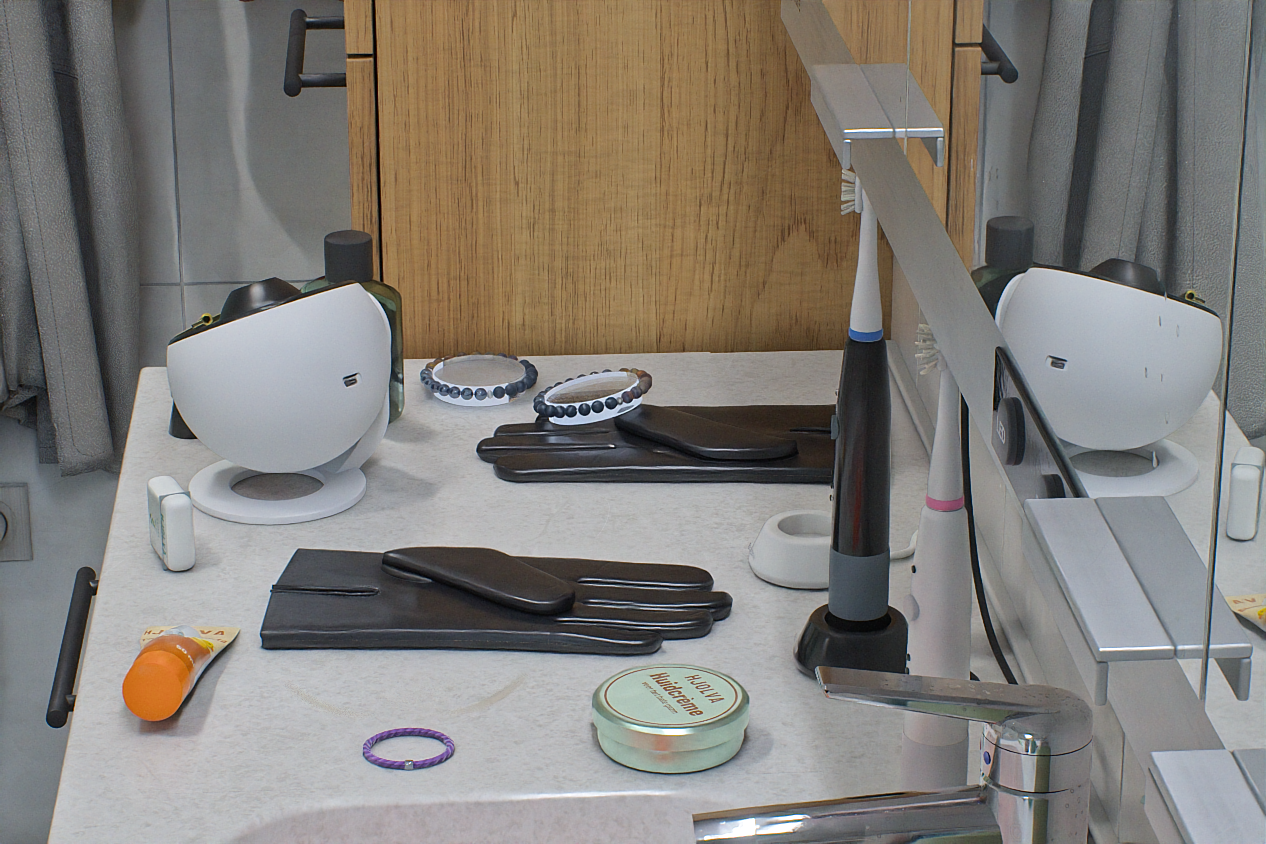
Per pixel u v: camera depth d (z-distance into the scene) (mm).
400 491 1911
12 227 2947
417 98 2079
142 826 1523
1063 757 1289
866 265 1608
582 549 1831
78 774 1572
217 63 3005
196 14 2987
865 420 1628
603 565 1781
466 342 2141
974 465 1855
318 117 3031
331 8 2994
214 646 1679
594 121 2093
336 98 3026
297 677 1674
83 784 1562
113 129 2939
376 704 1645
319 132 3036
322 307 1835
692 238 2127
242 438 1840
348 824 1549
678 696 1594
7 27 2884
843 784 1564
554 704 1645
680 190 2115
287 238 3071
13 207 2942
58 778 3257
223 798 1550
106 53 2908
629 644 1694
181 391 1850
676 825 1560
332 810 1546
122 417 3080
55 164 2942
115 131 2942
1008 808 1300
